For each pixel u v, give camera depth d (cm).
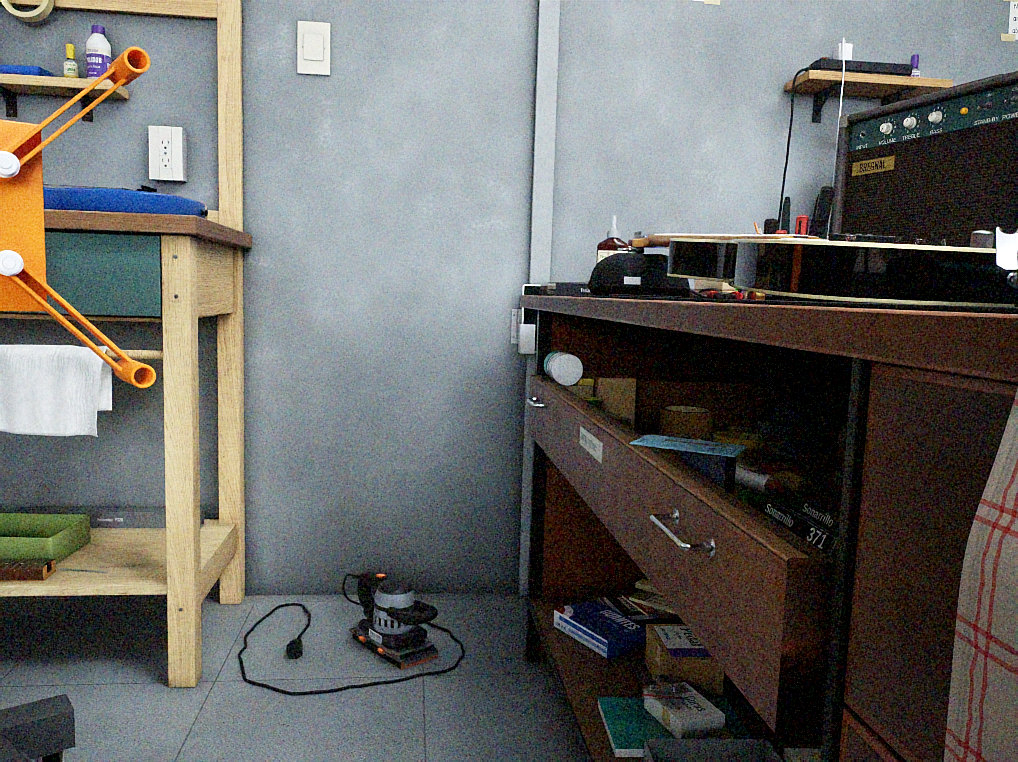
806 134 201.5
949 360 36.9
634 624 145.4
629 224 198.9
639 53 194.4
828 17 198.8
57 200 152.1
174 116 183.8
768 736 115.9
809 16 198.2
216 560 171.8
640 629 143.3
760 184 201.6
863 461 45.5
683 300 75.4
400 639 165.9
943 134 160.3
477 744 136.6
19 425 144.0
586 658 139.0
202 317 172.3
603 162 196.4
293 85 186.0
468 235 194.6
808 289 63.0
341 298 192.8
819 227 176.2
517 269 197.0
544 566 165.8
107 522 183.8
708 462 83.4
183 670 152.0
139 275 142.9
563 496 164.5
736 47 197.0
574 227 197.4
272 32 184.1
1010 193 147.5
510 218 195.3
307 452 196.1
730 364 165.4
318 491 197.6
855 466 45.8
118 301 143.0
